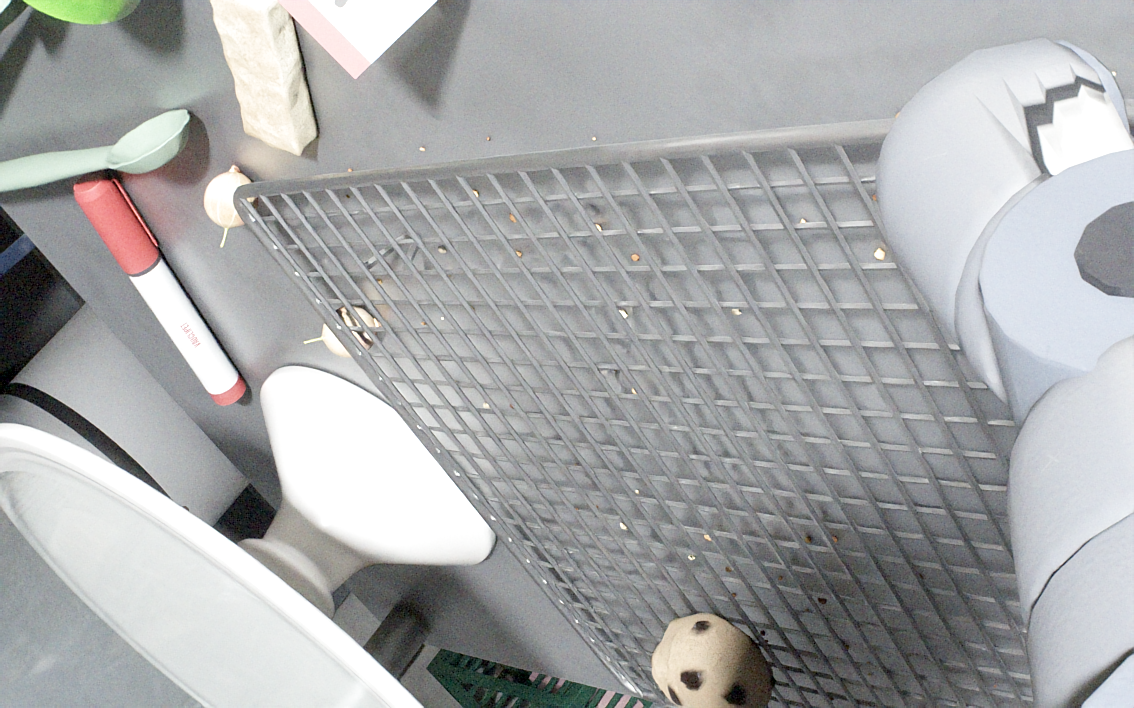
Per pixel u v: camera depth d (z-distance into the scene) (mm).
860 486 438
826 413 424
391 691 534
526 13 399
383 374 571
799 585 507
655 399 473
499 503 654
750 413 445
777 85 365
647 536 595
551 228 470
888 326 376
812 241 403
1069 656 66
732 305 412
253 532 2930
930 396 389
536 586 703
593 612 630
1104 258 78
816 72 354
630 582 586
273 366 685
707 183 410
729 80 374
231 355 705
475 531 666
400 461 642
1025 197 84
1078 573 67
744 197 405
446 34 425
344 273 526
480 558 691
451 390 597
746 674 544
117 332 775
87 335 2008
